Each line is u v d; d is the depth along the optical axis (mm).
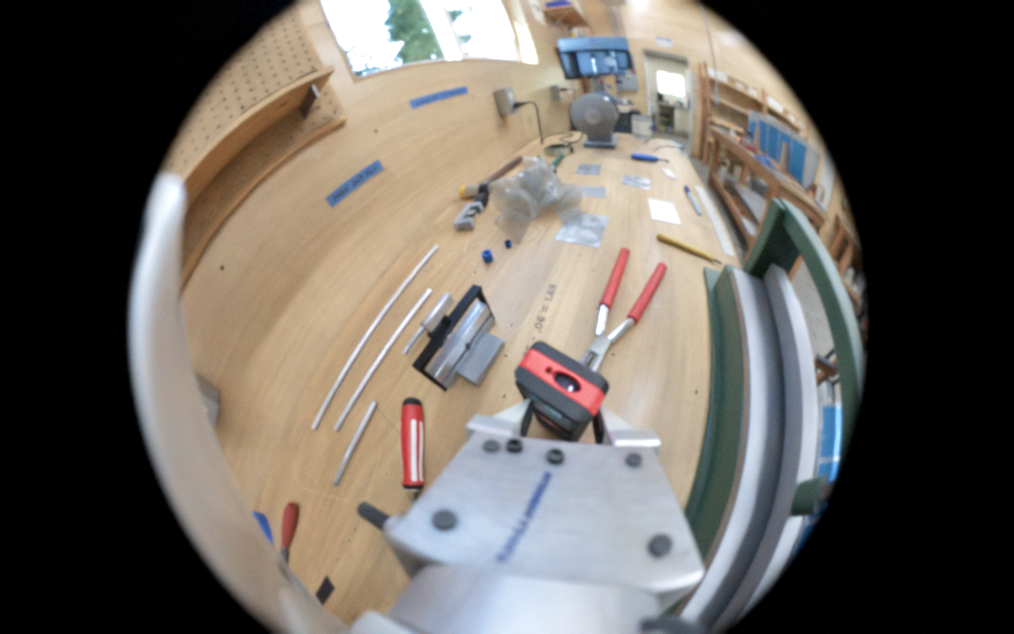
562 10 434
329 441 252
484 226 441
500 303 306
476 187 517
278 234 241
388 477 206
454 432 222
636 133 638
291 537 149
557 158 560
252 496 189
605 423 96
